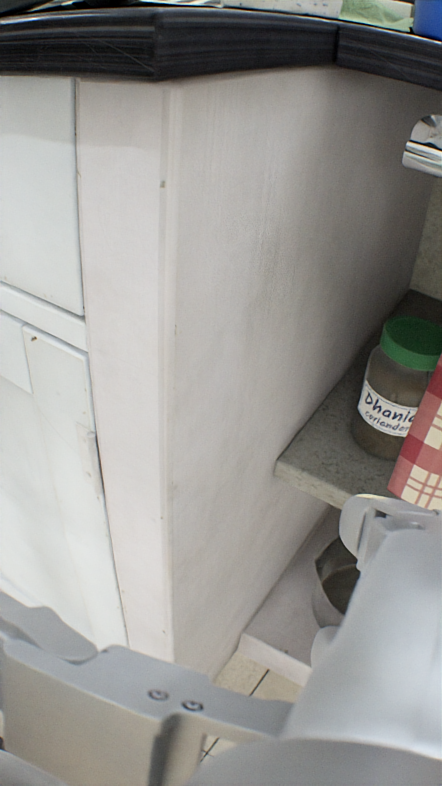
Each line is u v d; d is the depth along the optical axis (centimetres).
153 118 21.2
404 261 72.5
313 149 33.3
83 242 27.3
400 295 79.1
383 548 11.4
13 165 27.7
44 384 37.2
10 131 26.4
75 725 8.4
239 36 20.0
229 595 61.5
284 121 28.5
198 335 30.2
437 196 73.4
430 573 9.4
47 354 35.0
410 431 33.5
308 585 85.7
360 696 6.8
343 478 52.3
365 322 64.8
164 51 17.0
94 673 9.1
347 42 26.8
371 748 5.1
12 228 30.5
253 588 71.7
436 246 77.6
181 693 8.9
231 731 8.0
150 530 38.9
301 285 40.9
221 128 23.8
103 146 23.3
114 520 41.2
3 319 36.1
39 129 25.3
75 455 39.9
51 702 8.6
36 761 8.6
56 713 8.5
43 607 11.6
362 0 40.0
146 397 31.0
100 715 8.2
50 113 24.3
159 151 21.9
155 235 24.5
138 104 21.2
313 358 51.2
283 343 42.5
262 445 48.2
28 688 8.8
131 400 31.9
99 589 52.5
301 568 88.3
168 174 22.5
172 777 8.2
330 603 72.5
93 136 23.3
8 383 42.0
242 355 36.6
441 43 24.2
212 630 62.1
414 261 79.5
